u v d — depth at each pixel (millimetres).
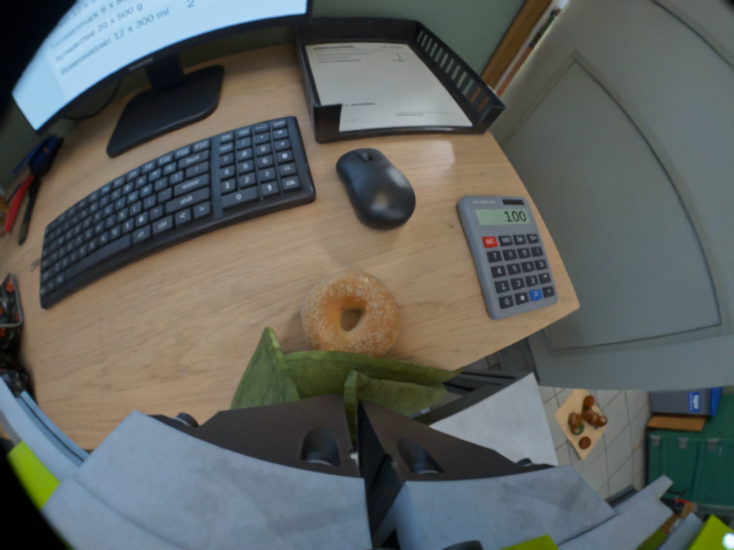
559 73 444
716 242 248
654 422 1149
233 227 231
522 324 277
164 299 193
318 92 303
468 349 254
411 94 341
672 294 361
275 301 223
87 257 153
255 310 216
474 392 327
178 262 206
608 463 1039
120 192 180
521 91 586
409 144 313
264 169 239
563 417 1055
